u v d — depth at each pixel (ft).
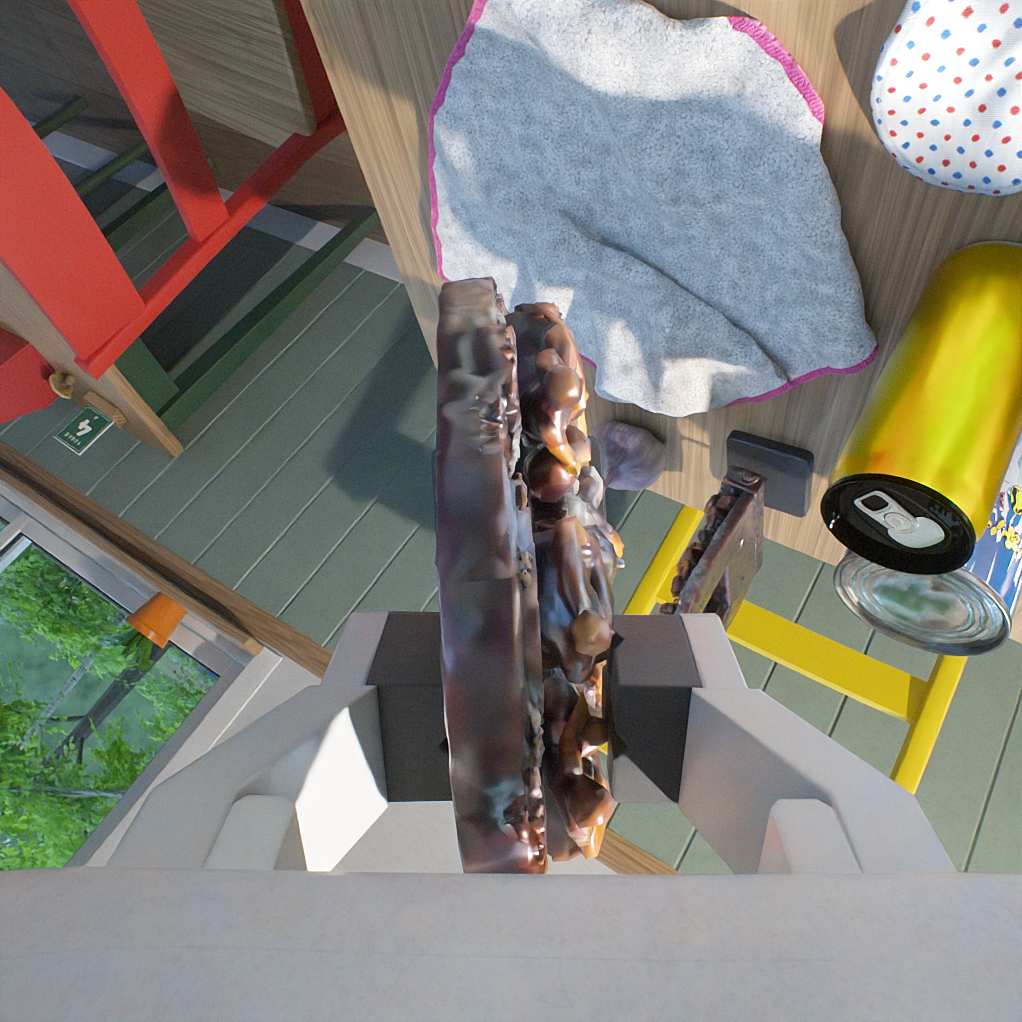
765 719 0.258
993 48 0.821
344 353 5.580
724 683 0.277
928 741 2.662
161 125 2.499
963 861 3.356
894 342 1.196
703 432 1.643
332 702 0.264
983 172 0.906
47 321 4.073
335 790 0.266
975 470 0.794
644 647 0.297
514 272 1.553
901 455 0.803
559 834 0.344
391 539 4.646
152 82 2.403
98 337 2.630
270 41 2.869
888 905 0.164
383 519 4.734
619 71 1.036
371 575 4.523
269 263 6.257
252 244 6.426
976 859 3.356
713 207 1.146
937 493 0.775
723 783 0.269
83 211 2.342
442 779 0.296
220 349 5.174
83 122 7.417
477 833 0.246
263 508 4.888
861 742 3.687
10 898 0.165
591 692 0.429
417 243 1.687
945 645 1.043
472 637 0.220
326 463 5.031
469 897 0.166
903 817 0.216
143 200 6.328
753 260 1.203
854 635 3.983
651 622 0.313
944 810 3.477
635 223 1.280
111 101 6.816
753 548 1.547
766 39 0.932
